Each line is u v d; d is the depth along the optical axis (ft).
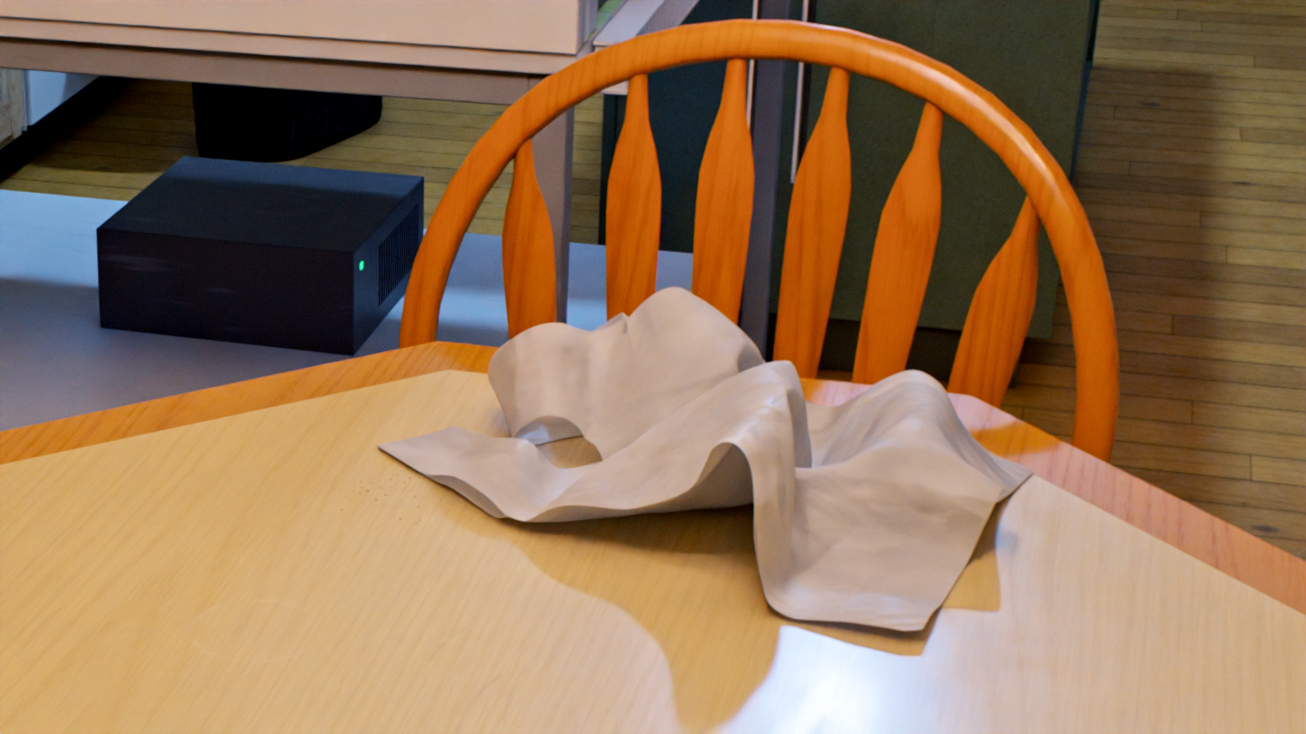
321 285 10.271
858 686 4.362
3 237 11.827
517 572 4.797
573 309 10.732
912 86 5.759
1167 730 4.195
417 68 7.013
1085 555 4.777
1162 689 4.316
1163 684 4.331
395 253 10.734
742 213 6.026
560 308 7.142
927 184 5.795
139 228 10.528
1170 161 14.586
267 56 7.162
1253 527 10.322
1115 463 10.922
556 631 4.580
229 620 4.663
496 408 5.506
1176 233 13.495
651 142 6.082
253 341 10.484
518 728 4.275
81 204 12.224
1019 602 4.617
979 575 4.719
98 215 12.066
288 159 15.209
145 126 15.927
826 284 5.964
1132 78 16.109
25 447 5.412
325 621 4.646
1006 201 11.276
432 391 5.605
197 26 7.148
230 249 10.359
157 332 10.634
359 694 4.399
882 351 5.901
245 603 4.722
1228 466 10.854
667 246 11.910
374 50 7.004
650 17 7.144
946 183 11.338
